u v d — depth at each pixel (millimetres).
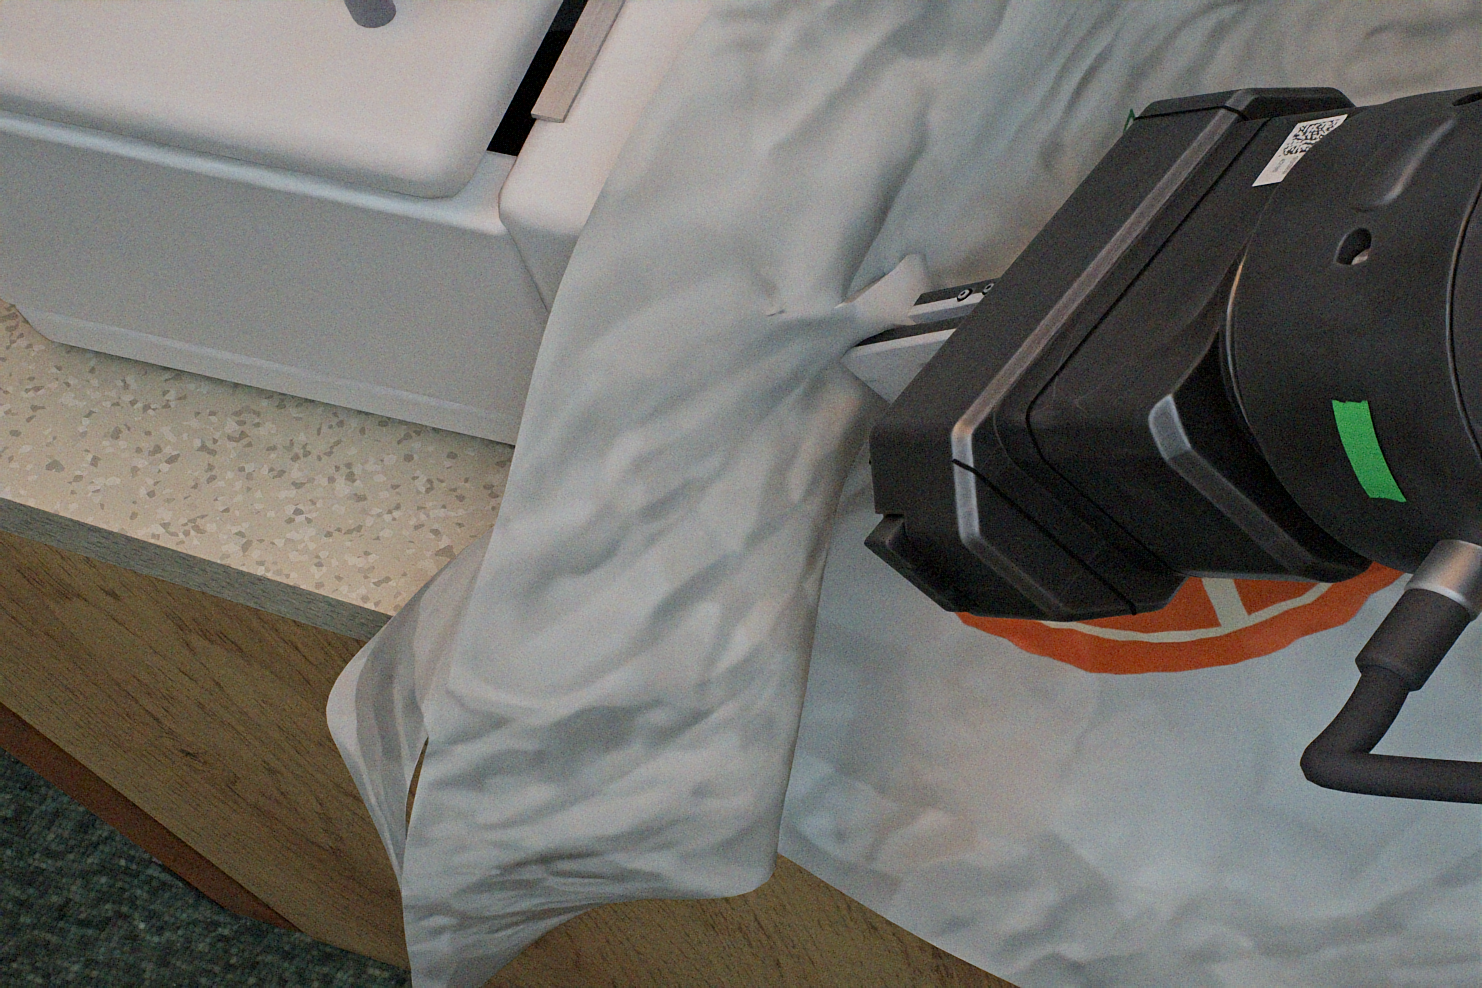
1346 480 447
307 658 789
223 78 576
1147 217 515
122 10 584
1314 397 442
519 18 578
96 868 1473
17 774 1498
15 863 1478
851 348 585
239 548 715
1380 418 433
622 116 578
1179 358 474
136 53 580
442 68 572
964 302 562
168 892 1465
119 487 725
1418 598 440
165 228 632
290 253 626
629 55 583
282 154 575
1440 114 442
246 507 719
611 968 1175
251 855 1222
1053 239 527
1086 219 525
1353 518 454
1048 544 506
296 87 573
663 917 1005
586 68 581
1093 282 510
